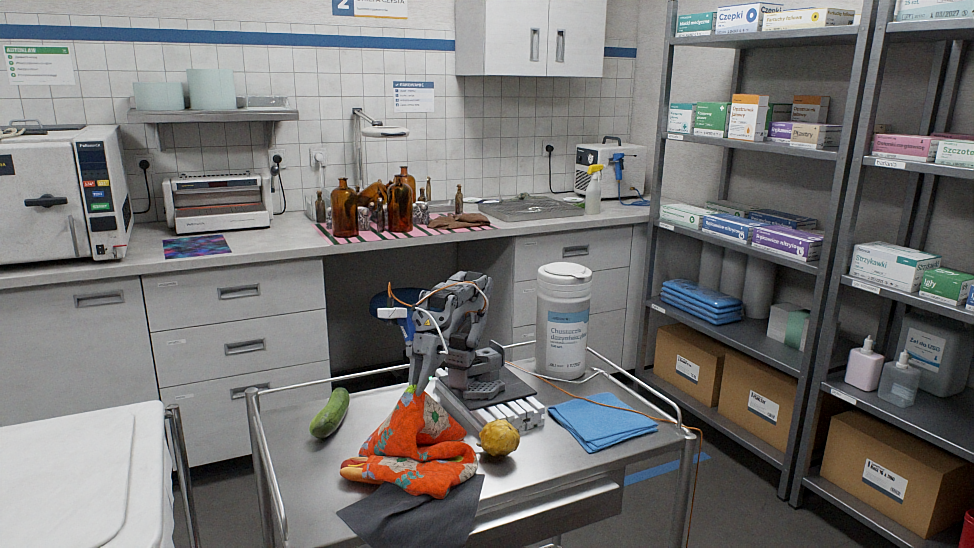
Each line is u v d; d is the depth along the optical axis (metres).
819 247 2.166
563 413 1.223
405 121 2.961
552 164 3.378
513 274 2.712
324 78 2.749
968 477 1.944
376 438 1.048
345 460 1.029
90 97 2.392
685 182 3.202
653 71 3.313
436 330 1.058
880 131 2.208
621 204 3.122
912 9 1.742
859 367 2.064
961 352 1.977
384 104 2.896
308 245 2.273
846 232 1.975
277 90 2.679
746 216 2.703
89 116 2.407
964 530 1.813
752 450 2.437
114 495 0.867
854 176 1.929
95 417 1.065
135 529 0.812
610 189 3.183
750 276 2.671
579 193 3.302
